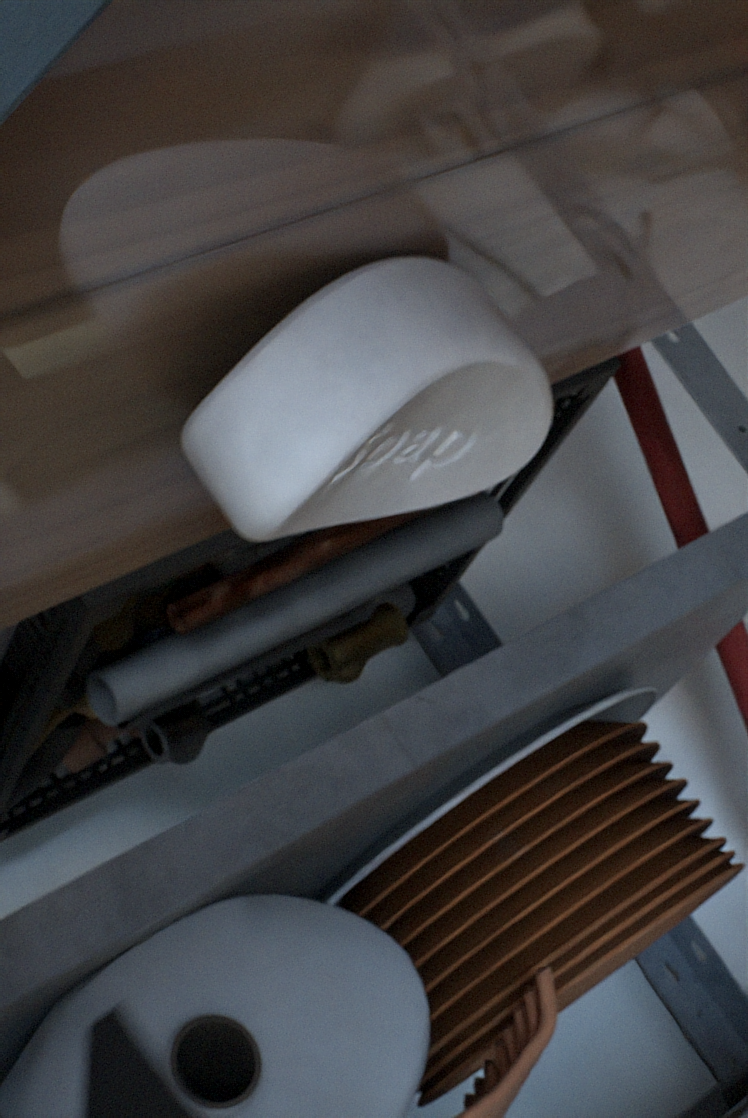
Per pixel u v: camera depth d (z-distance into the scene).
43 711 1.131
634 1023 1.509
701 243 0.496
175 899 0.957
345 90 0.316
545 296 0.456
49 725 1.236
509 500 1.388
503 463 0.424
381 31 0.308
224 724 1.405
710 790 1.640
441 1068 1.159
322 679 1.527
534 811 1.130
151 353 0.352
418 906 1.146
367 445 0.372
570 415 1.311
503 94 0.353
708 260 0.511
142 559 0.435
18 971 0.909
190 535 0.442
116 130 0.284
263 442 0.349
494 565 1.648
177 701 1.229
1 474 0.355
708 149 0.443
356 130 0.330
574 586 1.675
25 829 1.310
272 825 0.997
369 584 1.255
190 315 0.349
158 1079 0.080
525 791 1.151
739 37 0.400
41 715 1.134
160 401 0.371
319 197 0.342
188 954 0.974
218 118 0.299
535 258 0.432
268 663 1.283
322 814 1.012
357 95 0.320
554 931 1.128
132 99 0.280
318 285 0.372
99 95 0.274
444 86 0.336
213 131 0.301
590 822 1.146
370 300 0.364
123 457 0.382
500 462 0.423
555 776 1.157
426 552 1.284
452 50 0.327
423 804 1.148
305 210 0.343
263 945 0.993
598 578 1.690
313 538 1.187
